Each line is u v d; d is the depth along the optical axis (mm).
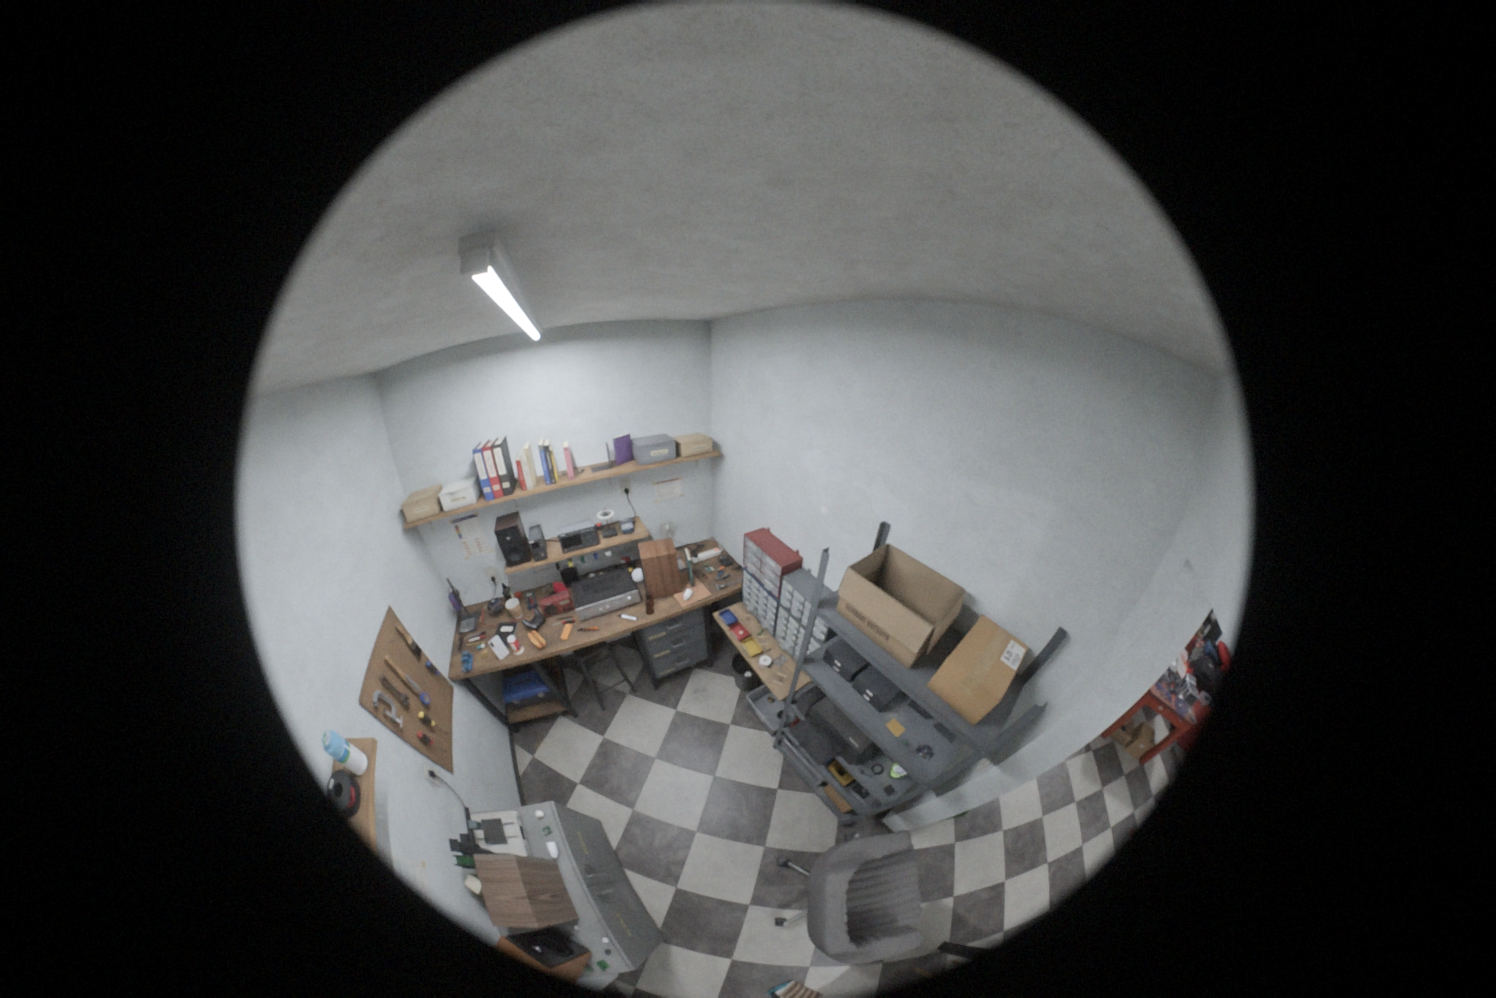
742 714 1993
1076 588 502
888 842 653
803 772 1491
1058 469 529
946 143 105
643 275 681
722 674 2325
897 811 1050
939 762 707
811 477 1413
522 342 1286
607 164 179
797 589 1458
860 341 989
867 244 418
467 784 684
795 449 1464
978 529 779
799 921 570
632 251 486
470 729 1023
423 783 412
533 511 1702
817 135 147
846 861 581
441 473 1257
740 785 1480
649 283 777
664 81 72
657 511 2224
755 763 1632
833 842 1066
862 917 393
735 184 258
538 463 1617
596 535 1765
